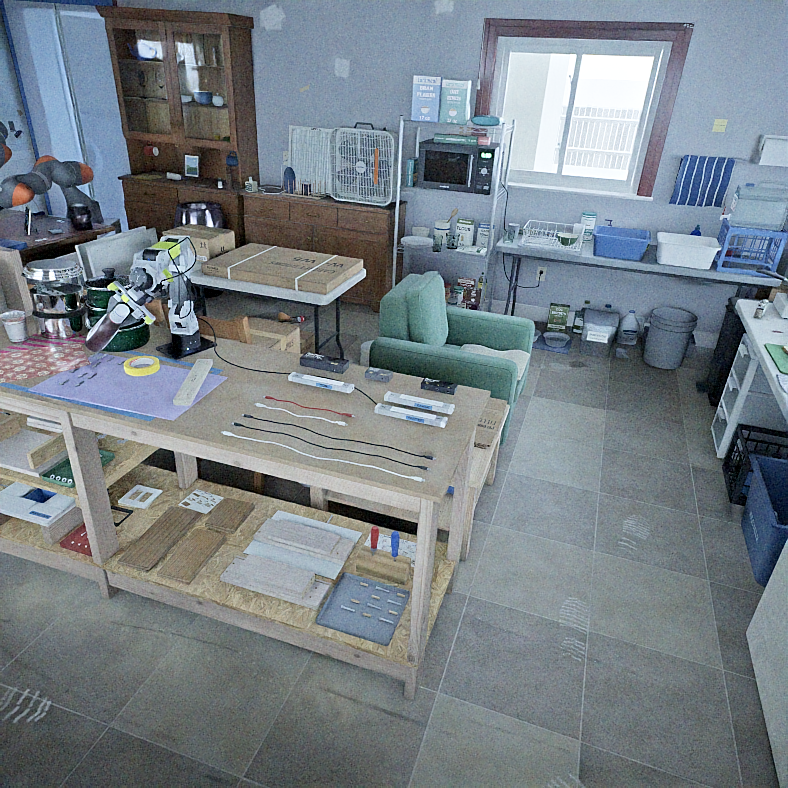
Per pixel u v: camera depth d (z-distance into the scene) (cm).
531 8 427.9
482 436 263.3
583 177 468.3
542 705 203.6
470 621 232.5
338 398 201.9
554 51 442.9
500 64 453.0
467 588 247.1
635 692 210.0
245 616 213.5
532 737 193.8
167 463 312.1
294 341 287.5
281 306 519.7
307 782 178.5
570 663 218.6
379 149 466.6
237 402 196.1
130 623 224.3
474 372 298.2
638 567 263.2
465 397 207.1
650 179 447.5
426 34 455.2
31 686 201.3
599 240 420.9
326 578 224.9
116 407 188.7
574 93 446.7
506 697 205.4
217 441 175.7
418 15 451.7
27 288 247.1
